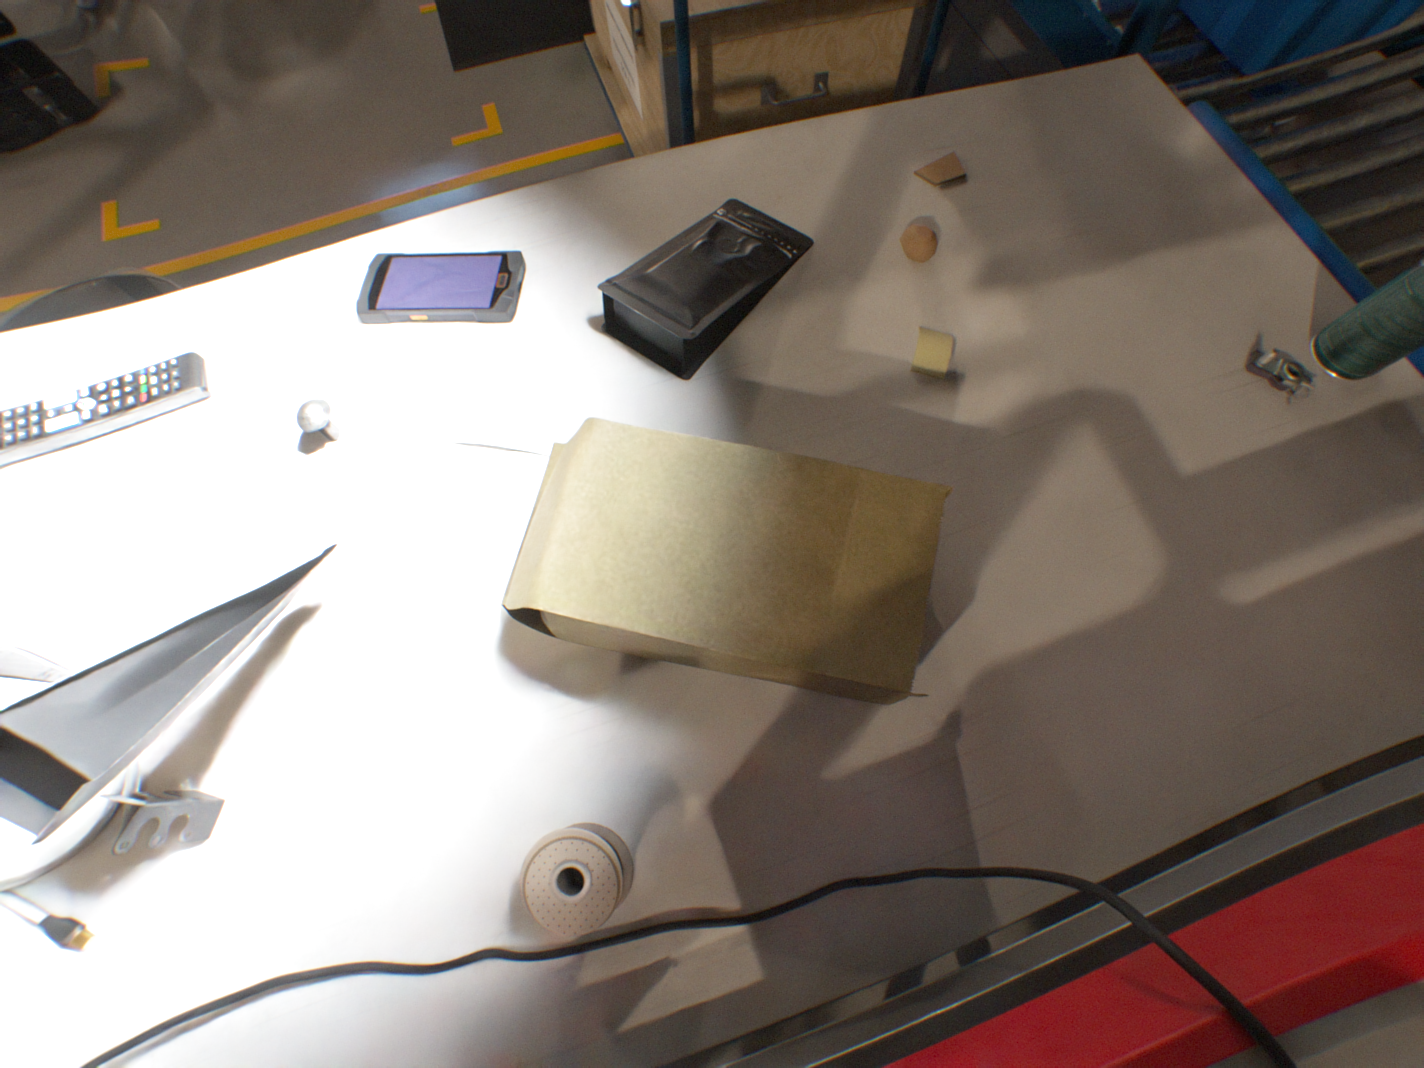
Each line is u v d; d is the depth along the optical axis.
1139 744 0.459
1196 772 0.452
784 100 1.279
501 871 0.431
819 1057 0.349
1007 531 0.516
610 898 0.386
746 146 0.663
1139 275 0.609
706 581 0.391
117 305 1.136
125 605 0.493
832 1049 0.353
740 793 0.451
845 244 0.615
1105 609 0.494
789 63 1.241
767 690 0.475
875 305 0.590
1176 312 0.594
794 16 1.153
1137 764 0.455
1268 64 1.219
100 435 0.546
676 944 0.417
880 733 0.464
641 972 0.411
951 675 0.478
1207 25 1.264
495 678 0.476
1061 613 0.494
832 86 1.321
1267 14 1.166
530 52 2.061
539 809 0.446
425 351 0.574
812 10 1.152
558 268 0.605
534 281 0.600
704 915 0.423
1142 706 0.469
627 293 0.537
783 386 0.560
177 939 0.413
